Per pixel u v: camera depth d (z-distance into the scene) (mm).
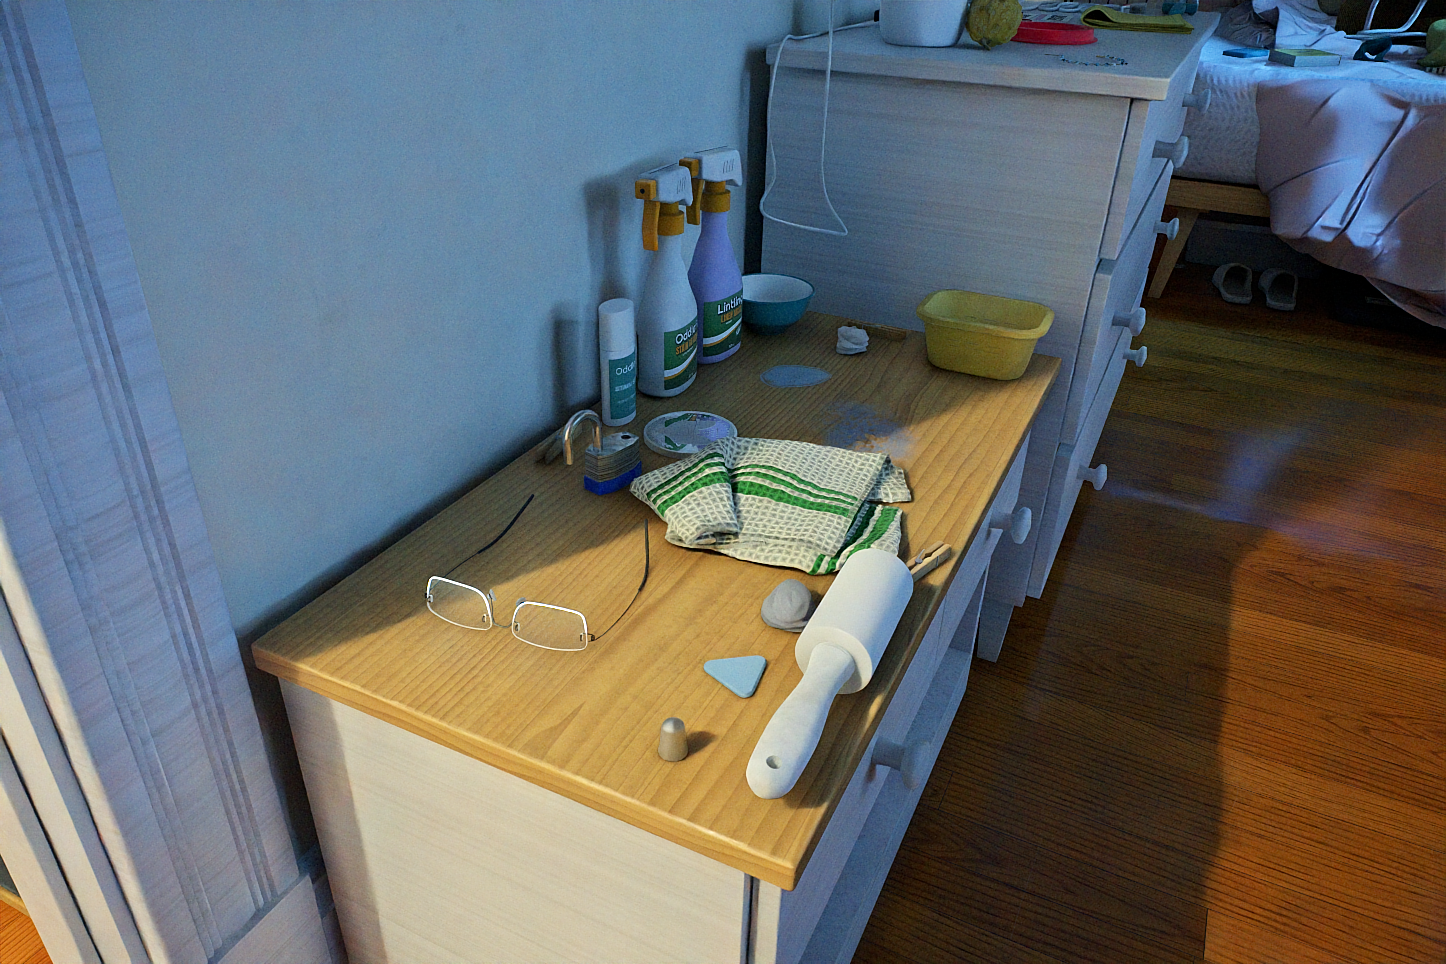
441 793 688
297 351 700
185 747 672
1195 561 1709
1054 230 1146
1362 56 2660
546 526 822
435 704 638
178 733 664
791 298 1232
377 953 842
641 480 850
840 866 745
